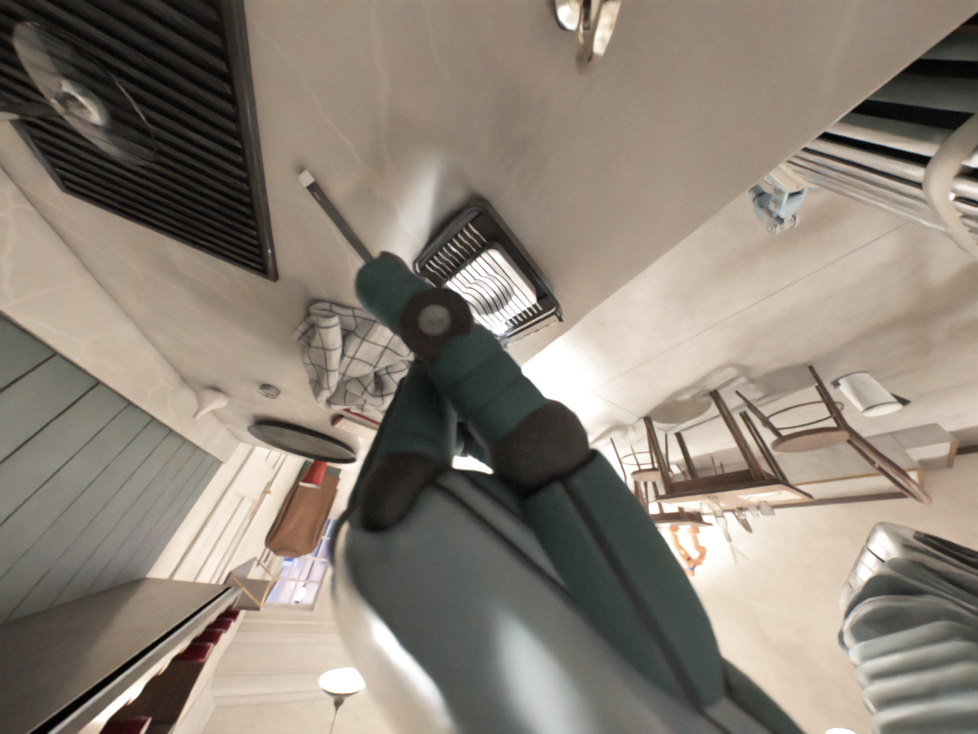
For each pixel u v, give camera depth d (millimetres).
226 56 129
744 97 127
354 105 148
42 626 336
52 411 298
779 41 109
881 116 321
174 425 535
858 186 422
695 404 2019
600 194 177
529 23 116
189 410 567
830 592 2598
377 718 2478
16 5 110
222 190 190
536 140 155
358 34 123
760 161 148
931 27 98
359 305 289
